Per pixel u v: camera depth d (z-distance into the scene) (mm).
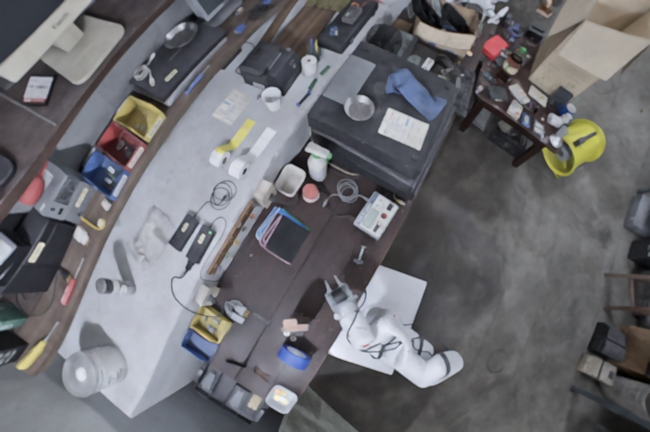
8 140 591
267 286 1218
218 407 1482
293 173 1296
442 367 949
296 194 1283
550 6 2517
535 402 1811
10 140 591
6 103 612
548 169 2151
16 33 509
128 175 906
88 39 630
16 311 819
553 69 1491
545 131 1625
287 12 1233
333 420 1672
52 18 534
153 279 1043
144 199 1100
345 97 1039
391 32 1233
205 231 1039
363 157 1097
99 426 813
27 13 510
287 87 1126
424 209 2102
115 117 879
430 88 1048
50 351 805
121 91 936
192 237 1070
